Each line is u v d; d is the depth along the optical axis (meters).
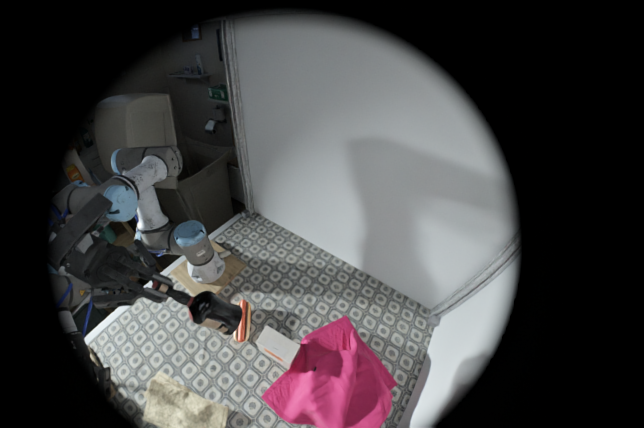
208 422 0.459
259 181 0.807
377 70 0.358
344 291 0.709
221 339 0.605
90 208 0.256
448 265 0.523
